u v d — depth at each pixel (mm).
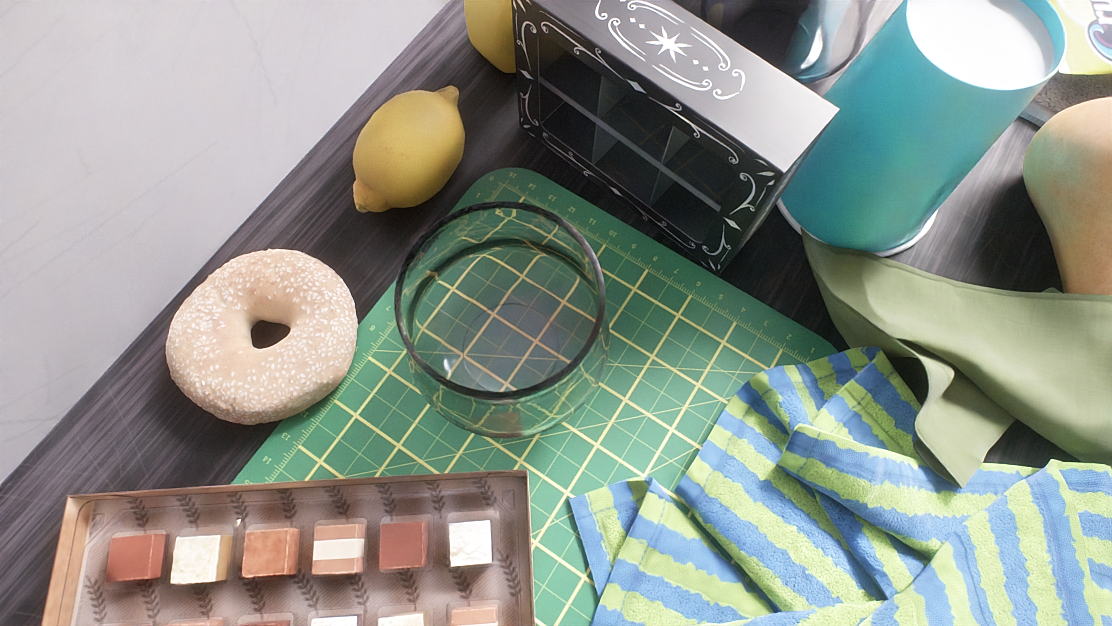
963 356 293
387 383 307
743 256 334
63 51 271
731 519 269
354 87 449
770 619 256
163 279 391
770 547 266
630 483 288
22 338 328
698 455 281
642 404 305
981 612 251
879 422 291
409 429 300
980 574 259
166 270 389
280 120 404
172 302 324
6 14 246
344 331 295
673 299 323
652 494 278
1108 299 295
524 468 294
